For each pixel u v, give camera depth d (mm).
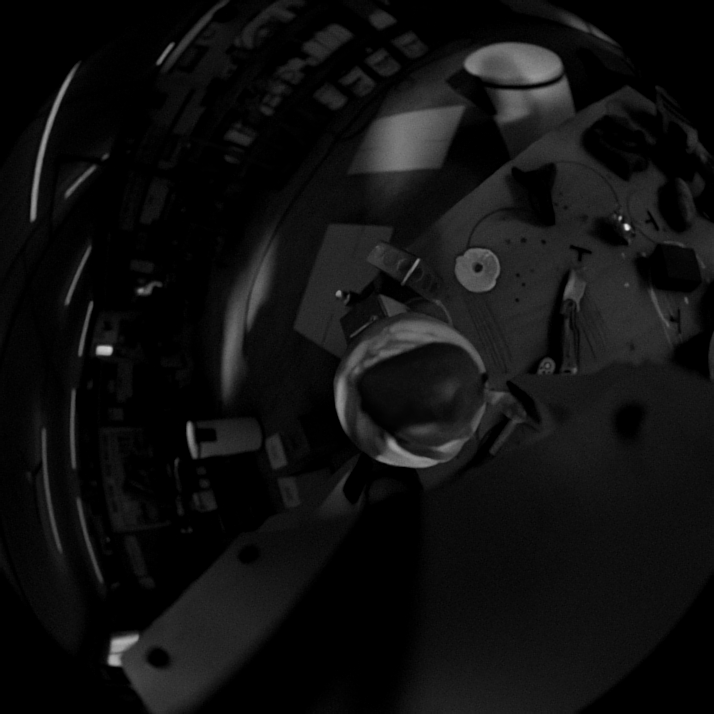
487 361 367
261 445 2298
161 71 1543
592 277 250
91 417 3597
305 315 1895
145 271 6957
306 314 1887
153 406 3075
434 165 1176
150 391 5037
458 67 929
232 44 1820
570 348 265
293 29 746
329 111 1998
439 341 100
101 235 4622
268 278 2375
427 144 1199
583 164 218
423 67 1140
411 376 84
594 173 209
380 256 388
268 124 1781
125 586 2232
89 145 1381
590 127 176
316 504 85
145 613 2057
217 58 2066
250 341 2556
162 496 2510
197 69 2107
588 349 260
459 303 400
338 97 1719
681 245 118
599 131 153
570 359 266
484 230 365
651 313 184
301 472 1396
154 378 4945
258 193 2928
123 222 4881
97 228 4261
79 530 2537
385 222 1428
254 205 2950
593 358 255
